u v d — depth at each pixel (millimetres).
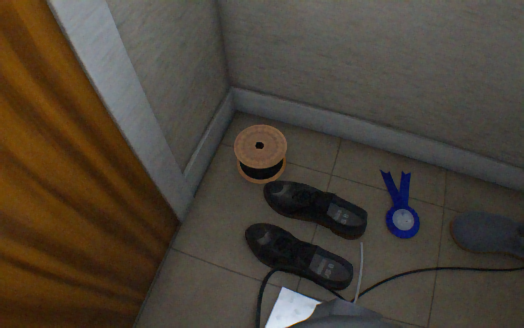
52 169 345
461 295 678
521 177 761
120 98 427
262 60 764
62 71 320
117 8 385
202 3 596
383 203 799
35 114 300
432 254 731
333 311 526
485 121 678
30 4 248
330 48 672
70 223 397
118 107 428
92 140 404
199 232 761
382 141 848
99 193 447
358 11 575
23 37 255
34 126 302
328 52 683
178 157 700
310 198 733
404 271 713
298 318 653
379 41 615
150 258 660
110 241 502
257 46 731
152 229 640
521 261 711
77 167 388
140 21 441
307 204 734
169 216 704
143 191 571
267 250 703
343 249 742
